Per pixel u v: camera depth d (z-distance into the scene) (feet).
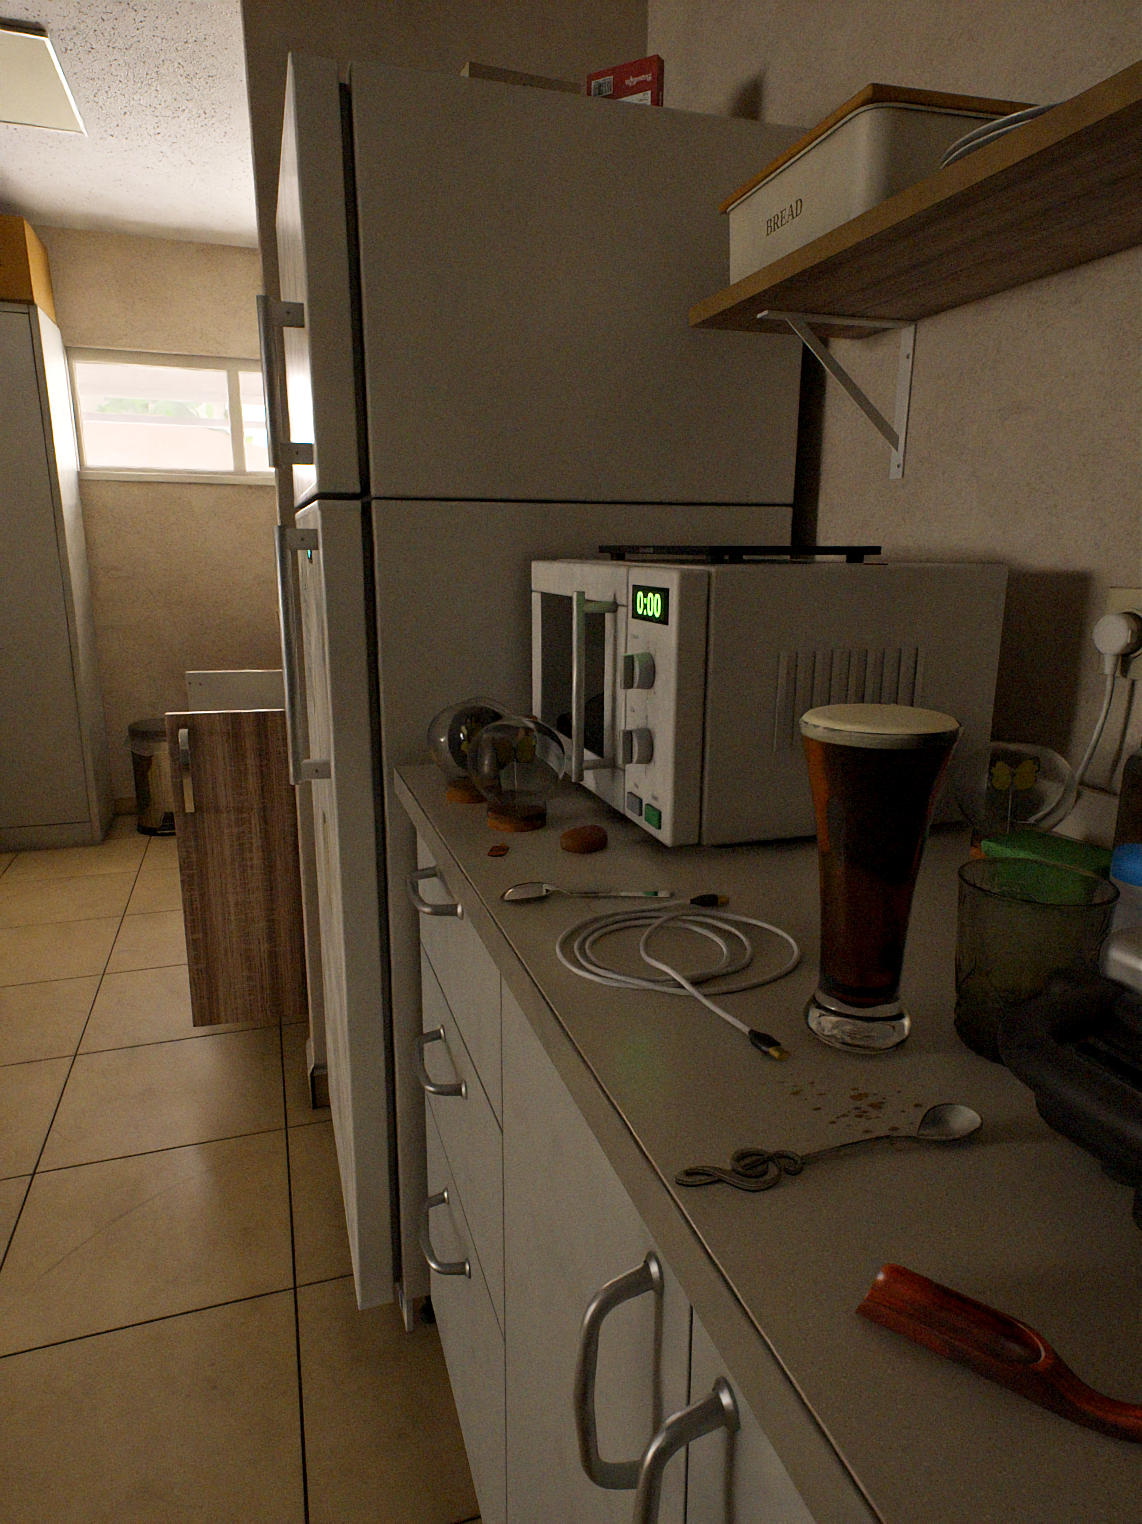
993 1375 1.078
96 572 13.365
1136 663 2.928
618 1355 1.940
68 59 8.324
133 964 9.134
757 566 2.748
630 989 2.049
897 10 3.830
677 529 4.340
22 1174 6.136
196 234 12.629
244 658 14.193
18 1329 4.951
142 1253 5.454
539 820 3.194
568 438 4.101
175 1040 7.759
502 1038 2.776
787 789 2.921
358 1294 4.692
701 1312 1.313
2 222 10.960
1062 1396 1.055
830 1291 1.231
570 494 4.155
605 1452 2.069
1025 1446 1.029
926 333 3.767
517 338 3.950
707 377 4.231
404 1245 4.702
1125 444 2.959
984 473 3.518
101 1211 5.794
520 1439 2.890
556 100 3.806
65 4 7.494
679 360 4.177
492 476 4.037
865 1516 0.960
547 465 4.098
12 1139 6.490
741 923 2.409
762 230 3.511
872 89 2.826
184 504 13.516
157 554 13.547
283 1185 6.011
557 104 3.811
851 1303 1.212
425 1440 4.333
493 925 2.407
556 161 3.853
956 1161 1.489
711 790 2.841
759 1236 1.325
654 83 4.594
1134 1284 1.252
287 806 6.818
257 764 6.705
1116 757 3.058
